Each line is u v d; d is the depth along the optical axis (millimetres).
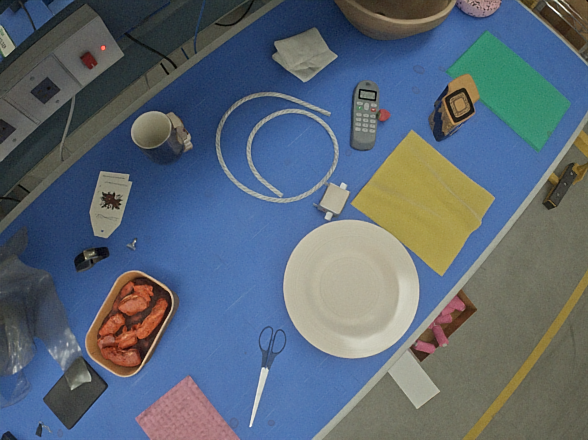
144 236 606
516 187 643
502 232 624
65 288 582
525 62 709
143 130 580
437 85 689
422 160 641
